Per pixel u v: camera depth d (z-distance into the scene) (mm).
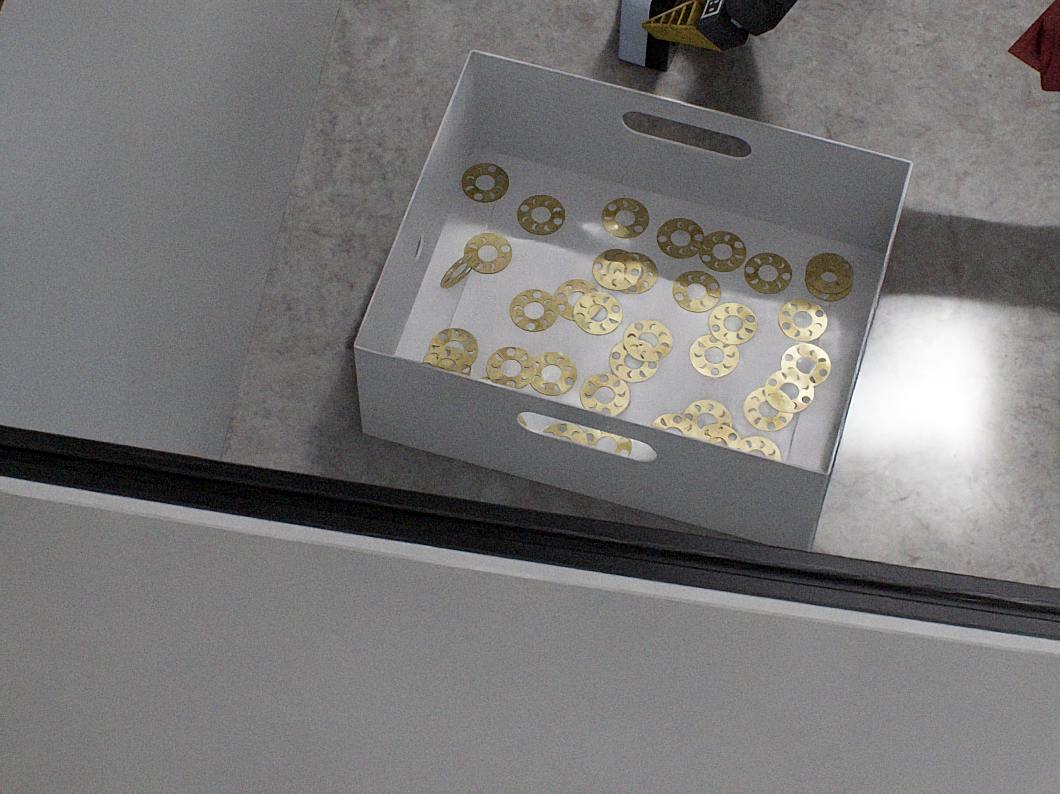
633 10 1783
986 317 1740
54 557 872
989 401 1705
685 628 834
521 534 831
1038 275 1758
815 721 888
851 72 1846
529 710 923
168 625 910
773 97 1832
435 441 1658
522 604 839
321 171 1791
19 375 1140
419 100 1824
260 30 1583
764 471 1558
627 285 1740
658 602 819
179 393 1507
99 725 1023
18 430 842
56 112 1134
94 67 1189
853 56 1854
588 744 945
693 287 1742
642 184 1778
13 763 1091
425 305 1731
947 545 1648
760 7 1686
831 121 1823
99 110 1212
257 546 833
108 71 1217
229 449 1674
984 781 915
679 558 828
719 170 1734
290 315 1729
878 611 814
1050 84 1843
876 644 821
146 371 1407
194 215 1473
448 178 1735
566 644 863
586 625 845
